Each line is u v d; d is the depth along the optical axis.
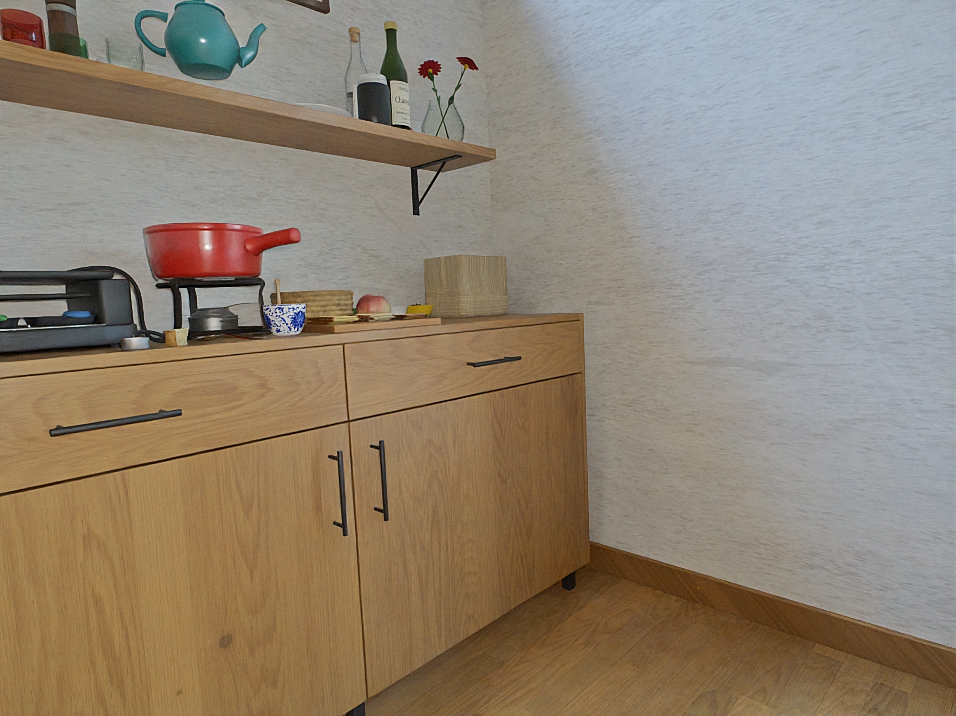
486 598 1.453
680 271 1.619
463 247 1.973
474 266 1.732
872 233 1.311
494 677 1.389
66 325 0.937
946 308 1.237
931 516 1.292
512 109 1.953
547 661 1.440
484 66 2.009
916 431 1.294
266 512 1.033
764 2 1.410
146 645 0.903
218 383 0.964
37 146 1.145
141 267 1.283
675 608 1.654
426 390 1.286
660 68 1.598
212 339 1.057
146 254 1.289
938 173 1.223
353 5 1.634
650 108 1.629
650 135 1.637
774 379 1.483
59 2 1.099
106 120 1.225
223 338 1.131
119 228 1.250
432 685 1.370
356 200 1.666
